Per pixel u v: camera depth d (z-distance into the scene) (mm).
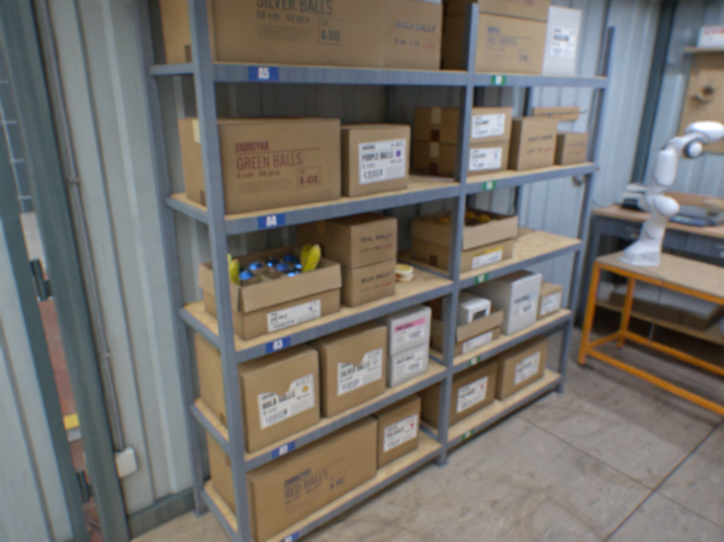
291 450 1803
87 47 1549
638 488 2305
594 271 3115
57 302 1621
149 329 1894
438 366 2272
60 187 1542
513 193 3066
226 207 1457
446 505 2203
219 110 1849
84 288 1711
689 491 2290
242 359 1576
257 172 1487
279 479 1837
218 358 1759
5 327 1624
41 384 1705
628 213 3479
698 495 2268
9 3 1358
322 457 1950
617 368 3304
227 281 1474
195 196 1613
